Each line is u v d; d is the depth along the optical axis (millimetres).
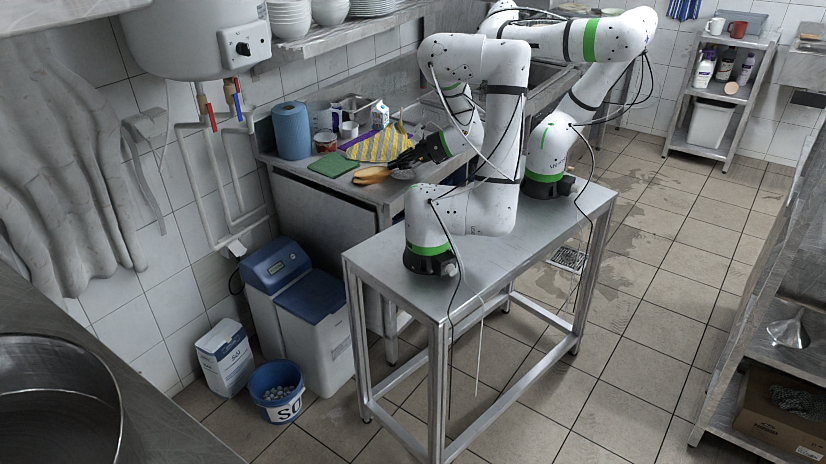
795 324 1668
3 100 1386
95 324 1840
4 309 510
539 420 2118
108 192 1710
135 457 342
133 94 1682
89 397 412
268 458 2004
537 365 2169
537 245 1656
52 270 1610
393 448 2029
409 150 1907
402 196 1846
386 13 2088
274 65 1932
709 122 3674
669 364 2337
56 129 1480
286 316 2048
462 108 1780
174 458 379
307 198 2079
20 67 1388
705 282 2777
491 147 1390
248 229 2205
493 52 1339
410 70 2773
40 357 397
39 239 1550
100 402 408
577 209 1819
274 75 2113
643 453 1994
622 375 2293
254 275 2047
